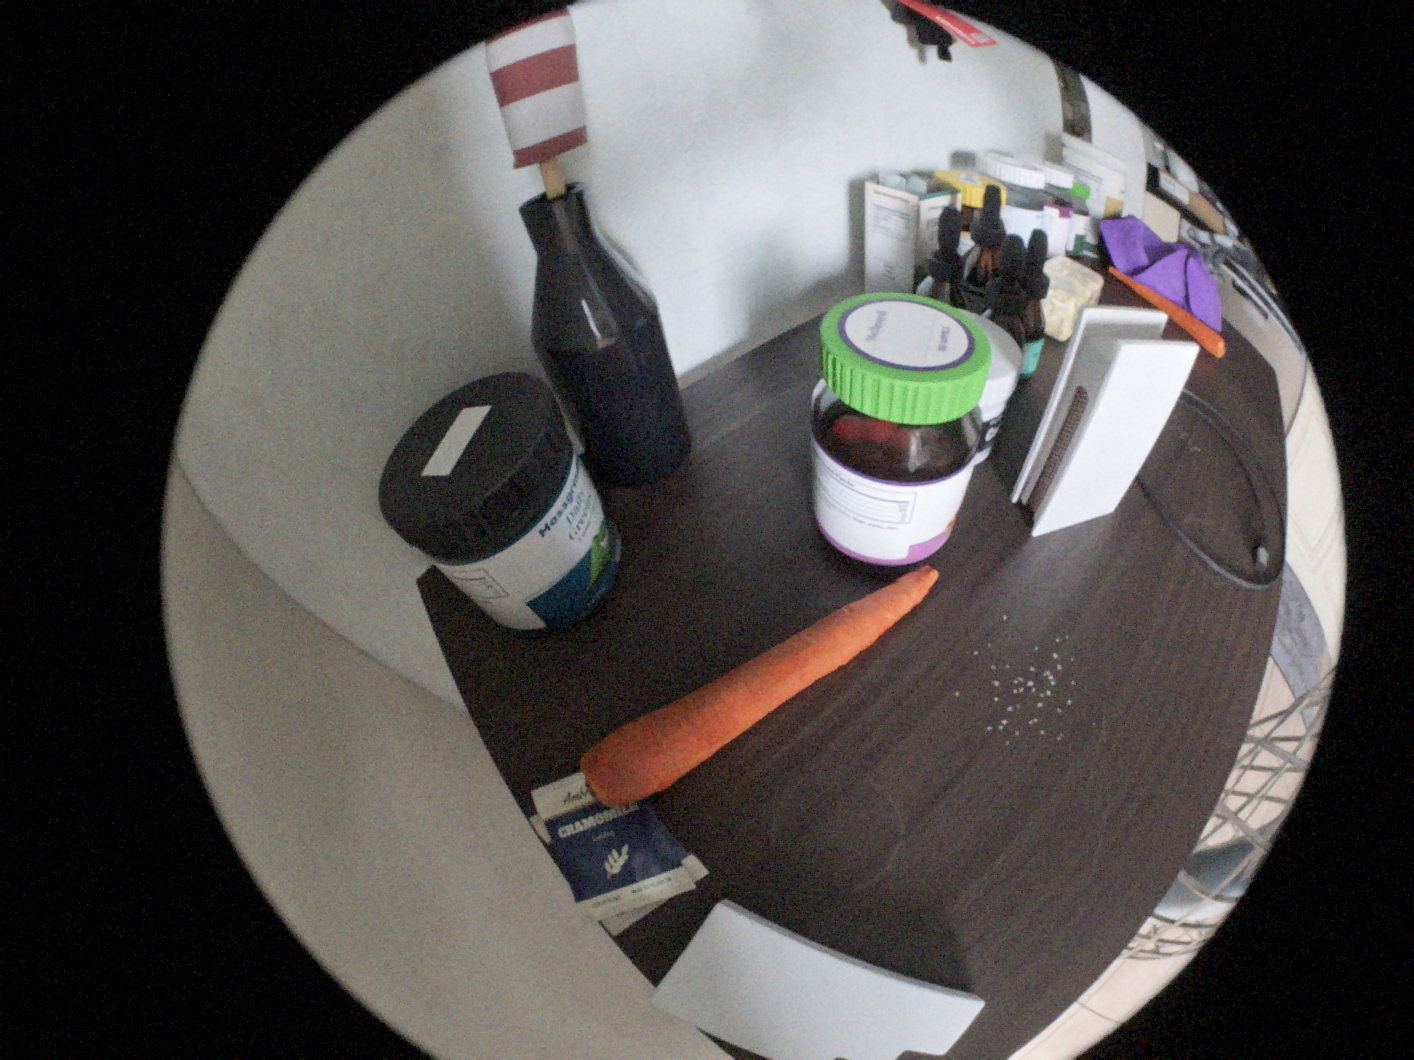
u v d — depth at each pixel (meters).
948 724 0.189
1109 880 0.138
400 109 0.083
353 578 0.246
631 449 0.244
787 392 0.300
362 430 0.202
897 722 0.192
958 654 0.204
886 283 0.323
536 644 0.227
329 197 0.098
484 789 0.320
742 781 0.187
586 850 0.168
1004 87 0.271
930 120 0.282
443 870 0.194
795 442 0.277
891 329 0.154
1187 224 0.660
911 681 0.200
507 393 0.179
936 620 0.213
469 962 0.145
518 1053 0.103
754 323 0.348
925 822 0.169
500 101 0.093
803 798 0.180
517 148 0.115
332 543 0.222
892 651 0.208
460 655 0.228
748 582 0.233
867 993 0.124
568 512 0.190
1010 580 0.219
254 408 0.137
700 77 0.175
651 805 0.179
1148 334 0.151
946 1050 0.101
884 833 0.169
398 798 0.206
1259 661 0.167
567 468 0.186
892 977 0.127
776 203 0.279
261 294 0.101
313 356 0.154
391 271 0.160
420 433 0.176
